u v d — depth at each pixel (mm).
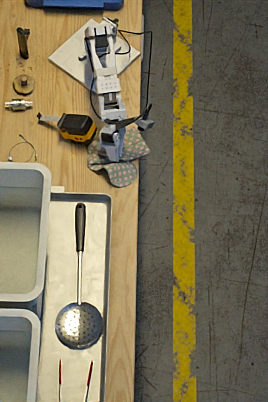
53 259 1976
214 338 2843
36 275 1733
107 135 2003
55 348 1881
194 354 2817
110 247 1965
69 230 2010
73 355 1875
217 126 3214
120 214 2037
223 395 2758
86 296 1937
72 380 1850
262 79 3316
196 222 3033
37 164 1847
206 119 3227
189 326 2859
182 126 3210
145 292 2909
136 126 2148
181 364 2800
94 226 2016
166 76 3310
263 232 3022
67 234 2005
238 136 3197
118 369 1868
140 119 1968
